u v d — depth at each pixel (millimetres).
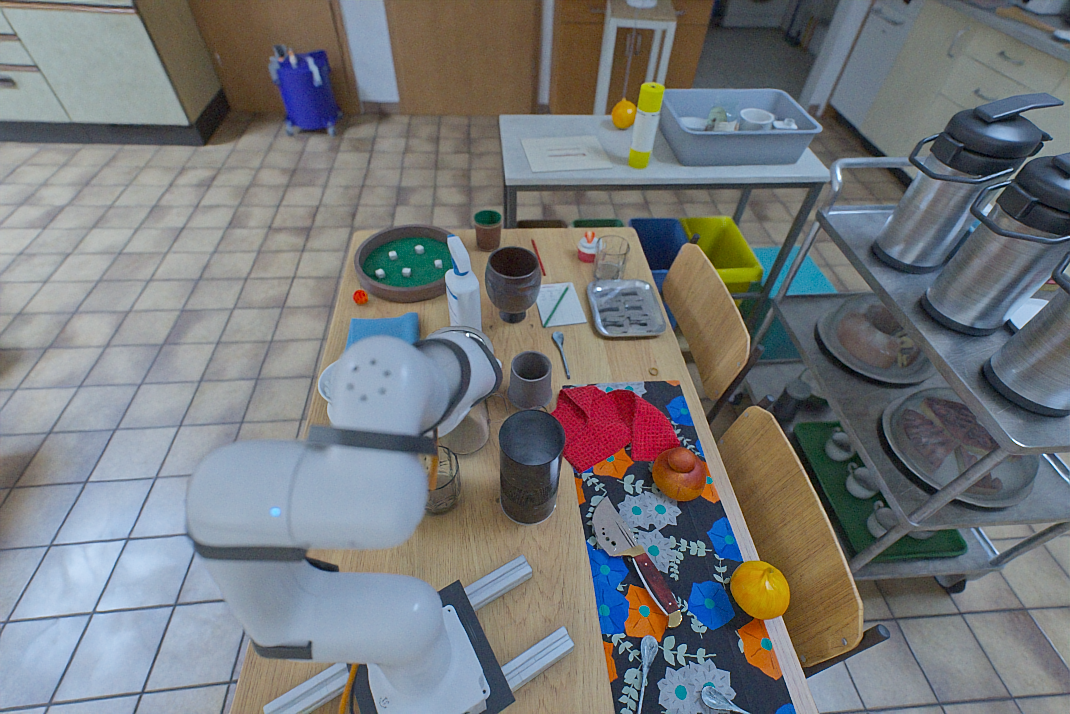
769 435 994
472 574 835
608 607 810
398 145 3341
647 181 1503
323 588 512
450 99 3581
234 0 3076
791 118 1625
